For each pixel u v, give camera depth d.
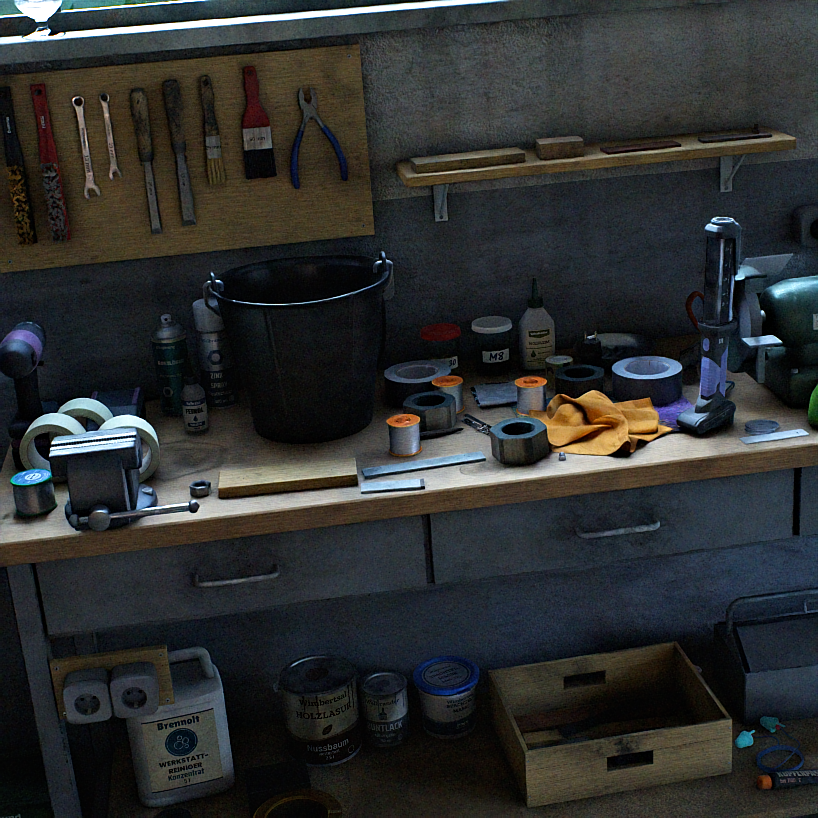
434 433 2.384
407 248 2.677
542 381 2.445
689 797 2.610
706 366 2.301
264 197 2.583
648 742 2.612
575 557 2.306
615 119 2.649
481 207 2.669
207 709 2.652
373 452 2.345
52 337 2.640
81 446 2.052
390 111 2.580
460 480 2.212
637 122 2.657
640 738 2.605
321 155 2.572
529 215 2.688
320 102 2.539
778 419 2.355
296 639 2.933
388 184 2.628
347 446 2.378
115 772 2.814
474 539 2.269
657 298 2.782
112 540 2.136
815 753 2.709
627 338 2.733
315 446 2.389
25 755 2.783
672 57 2.624
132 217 2.562
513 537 2.277
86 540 2.130
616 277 2.755
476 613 2.973
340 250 2.660
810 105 2.691
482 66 2.577
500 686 2.857
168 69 2.481
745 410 2.404
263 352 2.332
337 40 2.524
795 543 3.023
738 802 2.586
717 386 2.311
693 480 2.244
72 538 2.125
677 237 2.744
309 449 2.378
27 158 2.500
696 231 2.746
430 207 2.655
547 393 2.549
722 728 2.631
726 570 3.022
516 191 2.668
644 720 2.810
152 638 2.885
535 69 2.594
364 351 2.378
